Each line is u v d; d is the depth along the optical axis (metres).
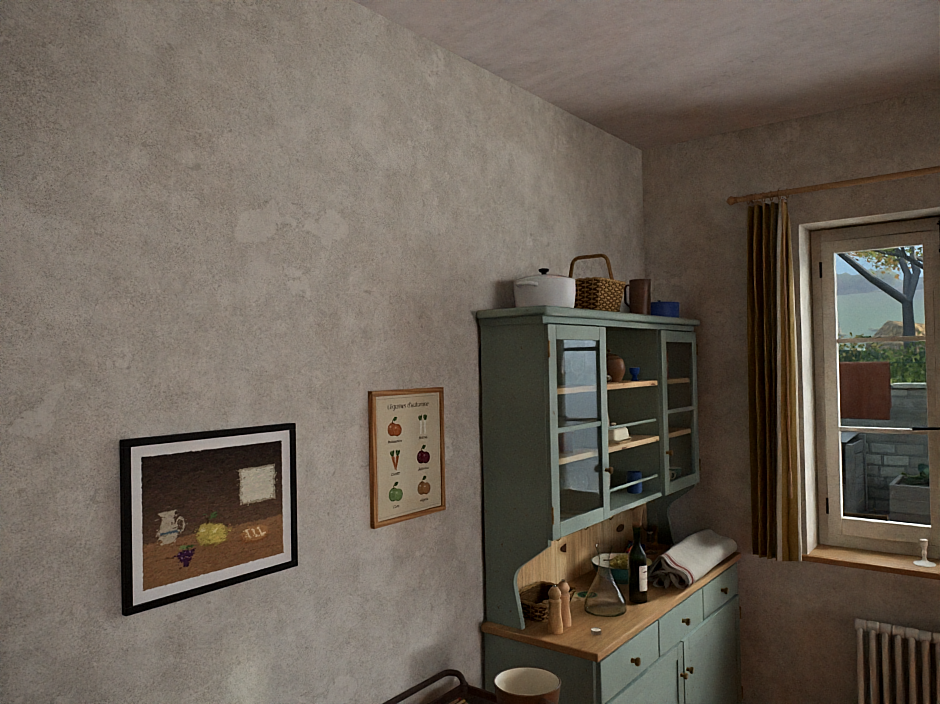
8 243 1.500
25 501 1.513
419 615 2.472
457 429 2.661
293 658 2.048
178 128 1.810
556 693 2.082
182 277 1.808
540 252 3.149
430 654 2.511
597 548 3.429
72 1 1.614
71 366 1.593
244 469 1.921
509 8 2.368
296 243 2.094
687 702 3.042
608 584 3.157
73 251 1.602
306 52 2.141
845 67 2.913
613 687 2.518
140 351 1.718
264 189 2.010
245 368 1.947
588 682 2.457
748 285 3.512
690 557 3.194
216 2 1.905
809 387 3.609
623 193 3.819
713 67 2.885
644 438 3.287
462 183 2.722
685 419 3.741
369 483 2.301
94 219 1.640
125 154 1.701
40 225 1.550
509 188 2.971
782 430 3.419
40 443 1.539
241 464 1.914
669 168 3.918
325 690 2.137
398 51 2.460
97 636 1.622
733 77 2.993
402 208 2.456
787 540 3.413
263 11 2.023
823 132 3.449
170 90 1.795
